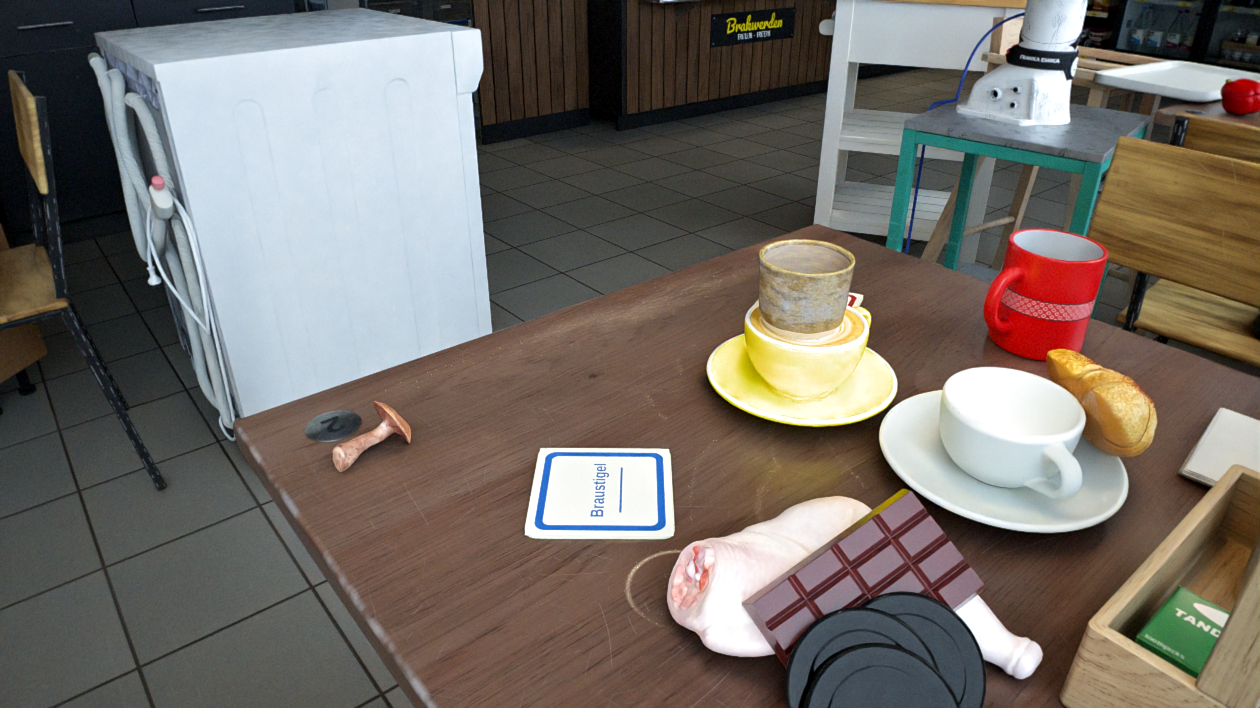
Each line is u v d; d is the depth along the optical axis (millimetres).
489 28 4016
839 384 622
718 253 2919
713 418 623
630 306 797
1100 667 371
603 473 559
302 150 1565
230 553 1556
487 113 4172
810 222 3209
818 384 606
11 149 2745
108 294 2614
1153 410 503
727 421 620
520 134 4352
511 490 546
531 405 639
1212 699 332
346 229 1687
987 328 757
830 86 2618
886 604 394
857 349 599
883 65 6087
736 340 694
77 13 2724
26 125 1398
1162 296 1490
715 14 4527
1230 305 1457
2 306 1445
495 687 407
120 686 1278
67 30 2723
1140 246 1081
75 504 1678
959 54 2454
